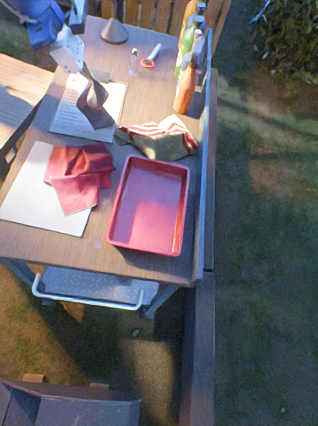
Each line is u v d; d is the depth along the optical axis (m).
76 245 0.776
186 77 0.967
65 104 0.999
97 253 0.776
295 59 2.420
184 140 0.999
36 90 1.075
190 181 0.945
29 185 0.831
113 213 0.791
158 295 1.094
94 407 0.958
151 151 0.943
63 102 1.002
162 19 2.074
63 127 0.950
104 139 0.957
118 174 0.908
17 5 0.619
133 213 0.849
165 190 0.907
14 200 0.801
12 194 0.809
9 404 1.209
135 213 0.850
